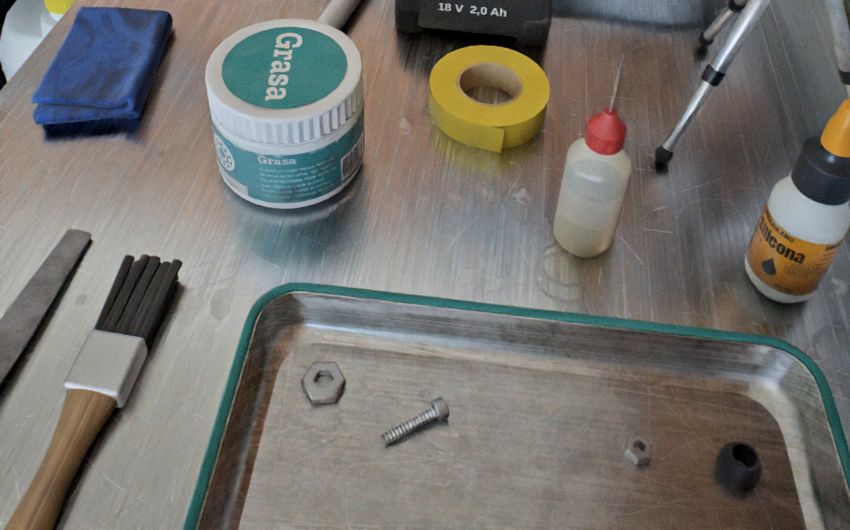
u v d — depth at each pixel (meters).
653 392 0.368
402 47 0.578
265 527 0.321
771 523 0.327
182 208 0.461
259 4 0.614
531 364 0.377
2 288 0.417
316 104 0.428
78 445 0.347
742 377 0.371
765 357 0.366
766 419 0.360
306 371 0.372
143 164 0.486
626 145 0.508
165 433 0.362
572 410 0.361
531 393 0.367
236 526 0.321
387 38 0.585
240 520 0.323
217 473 0.319
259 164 0.438
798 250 0.394
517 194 0.474
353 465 0.340
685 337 0.367
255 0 0.618
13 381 0.379
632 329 0.369
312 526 0.322
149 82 0.535
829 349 0.402
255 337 0.364
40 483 0.334
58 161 0.486
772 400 0.365
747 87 0.553
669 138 0.488
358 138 0.464
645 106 0.536
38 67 0.552
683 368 0.373
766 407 0.364
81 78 0.525
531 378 0.372
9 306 0.404
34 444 0.357
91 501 0.339
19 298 0.406
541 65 0.566
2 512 0.335
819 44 0.592
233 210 0.460
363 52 0.572
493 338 0.379
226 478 0.327
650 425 0.356
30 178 0.475
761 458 0.346
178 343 0.396
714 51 0.583
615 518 0.327
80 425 0.352
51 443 0.347
